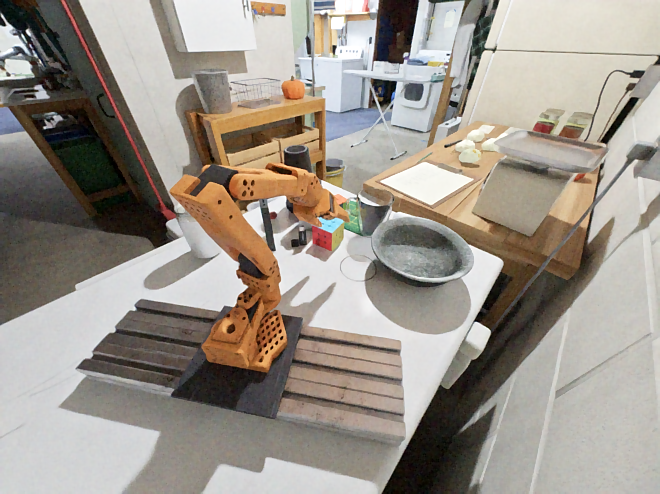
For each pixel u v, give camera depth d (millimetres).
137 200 2381
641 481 203
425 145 3684
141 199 2400
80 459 294
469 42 2144
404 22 5892
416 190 806
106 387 354
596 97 1194
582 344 406
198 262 549
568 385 379
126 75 1243
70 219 2145
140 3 1170
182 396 304
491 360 955
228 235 241
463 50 2167
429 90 3770
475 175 908
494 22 1312
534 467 343
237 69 1604
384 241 548
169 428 318
